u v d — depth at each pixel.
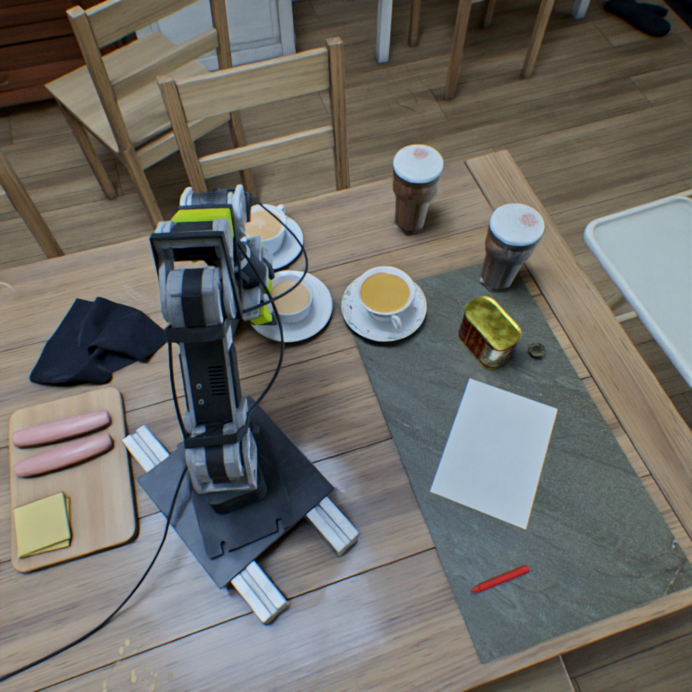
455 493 0.930
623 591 0.865
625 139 2.372
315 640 0.835
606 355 1.054
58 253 1.461
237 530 0.851
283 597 0.861
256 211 1.133
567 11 2.763
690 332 1.053
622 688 1.468
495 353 0.982
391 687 0.809
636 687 1.469
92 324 1.055
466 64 2.588
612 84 2.526
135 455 0.919
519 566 0.880
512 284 1.122
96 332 1.057
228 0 2.255
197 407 0.750
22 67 2.216
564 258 1.156
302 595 0.862
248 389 1.018
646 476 0.950
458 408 1.000
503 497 0.927
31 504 0.894
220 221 0.707
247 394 1.014
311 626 0.843
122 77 1.499
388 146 2.352
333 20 2.730
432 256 1.157
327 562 0.884
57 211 2.180
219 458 0.745
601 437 0.977
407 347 1.055
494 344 0.967
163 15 1.449
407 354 1.049
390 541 0.899
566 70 2.569
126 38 2.655
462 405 1.001
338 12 2.758
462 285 1.120
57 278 1.127
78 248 2.101
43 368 1.029
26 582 0.871
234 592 0.864
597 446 0.969
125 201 2.206
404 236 1.181
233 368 0.738
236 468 0.754
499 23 2.723
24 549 0.864
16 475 0.915
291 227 1.176
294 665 0.821
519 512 0.916
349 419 0.993
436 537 0.899
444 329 1.074
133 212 2.181
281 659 0.824
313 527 0.898
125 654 0.827
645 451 0.969
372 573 0.877
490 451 0.963
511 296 1.109
